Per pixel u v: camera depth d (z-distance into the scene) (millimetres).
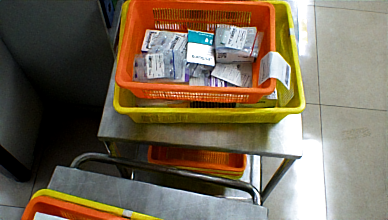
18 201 1534
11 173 1462
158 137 849
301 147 848
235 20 857
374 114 1754
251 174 1349
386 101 1787
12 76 1369
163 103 821
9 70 1343
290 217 1536
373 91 1809
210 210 781
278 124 872
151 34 863
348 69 1860
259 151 842
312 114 1745
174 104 823
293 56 826
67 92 1549
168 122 857
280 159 1644
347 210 1555
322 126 1720
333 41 1933
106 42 1221
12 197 1540
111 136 847
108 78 1420
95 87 1491
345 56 1894
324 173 1623
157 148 1287
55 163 1609
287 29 869
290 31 854
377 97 1795
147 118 825
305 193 1581
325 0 2054
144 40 856
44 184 1568
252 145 847
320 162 1643
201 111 761
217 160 1288
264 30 836
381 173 1629
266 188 1112
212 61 821
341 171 1628
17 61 1372
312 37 1941
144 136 850
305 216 1539
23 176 1529
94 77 1423
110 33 1346
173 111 758
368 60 1887
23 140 1503
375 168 1638
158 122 856
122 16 860
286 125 871
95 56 1298
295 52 830
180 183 1327
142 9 852
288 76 767
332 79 1832
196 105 888
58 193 678
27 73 1442
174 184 1325
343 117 1743
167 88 732
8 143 1385
